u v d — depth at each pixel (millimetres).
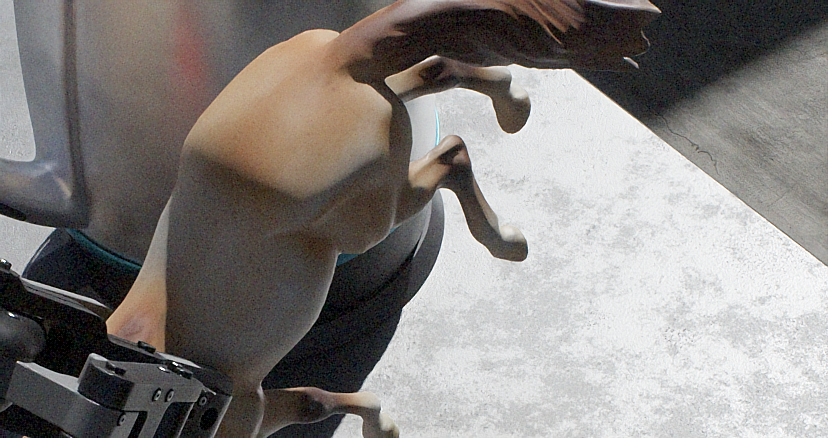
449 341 954
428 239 981
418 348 953
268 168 621
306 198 620
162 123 867
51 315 579
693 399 922
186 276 638
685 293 959
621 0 662
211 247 634
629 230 986
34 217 916
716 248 975
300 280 637
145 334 638
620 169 1011
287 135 622
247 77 637
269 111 625
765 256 969
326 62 627
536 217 996
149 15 837
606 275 970
